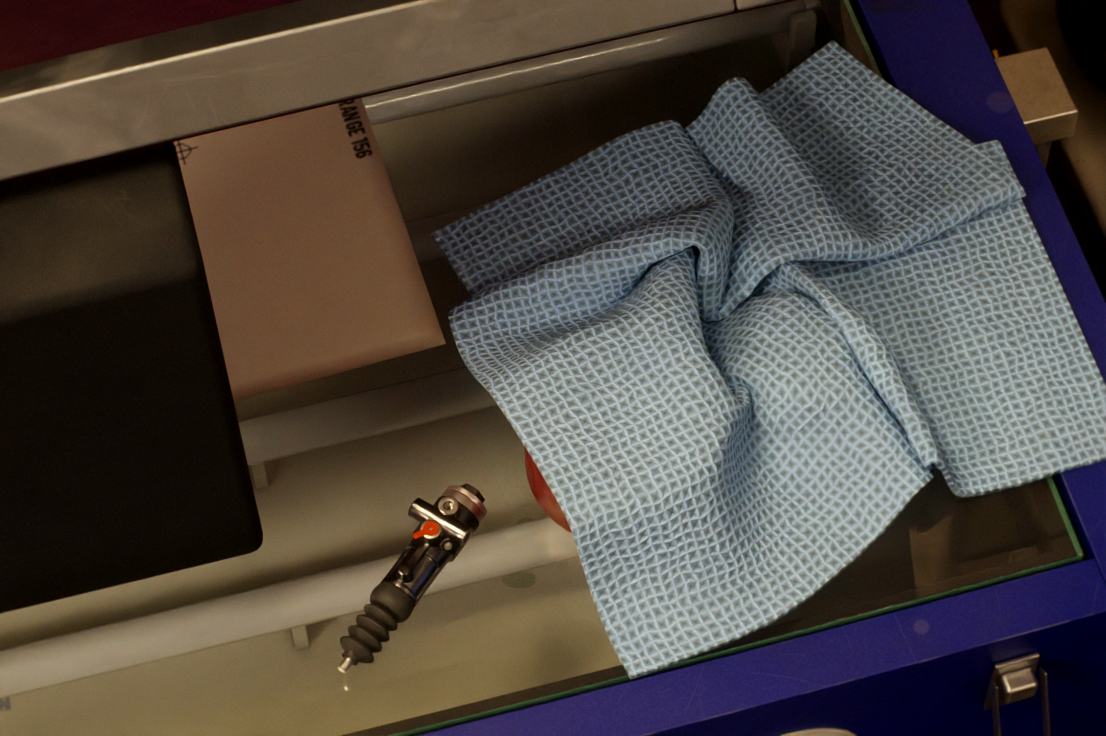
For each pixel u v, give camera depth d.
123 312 1.188
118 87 1.180
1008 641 1.358
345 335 1.460
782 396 1.399
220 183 1.514
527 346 1.420
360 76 1.201
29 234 1.188
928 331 1.451
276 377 1.447
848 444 1.396
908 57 1.549
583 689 1.351
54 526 1.315
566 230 1.489
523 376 1.385
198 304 1.199
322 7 1.205
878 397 1.407
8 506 1.290
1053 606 1.364
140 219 1.191
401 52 1.201
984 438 1.415
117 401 1.243
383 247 1.489
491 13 1.202
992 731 1.451
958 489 1.392
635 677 1.350
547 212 1.496
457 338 1.437
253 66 1.189
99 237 1.186
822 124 1.524
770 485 1.399
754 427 1.405
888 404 1.395
